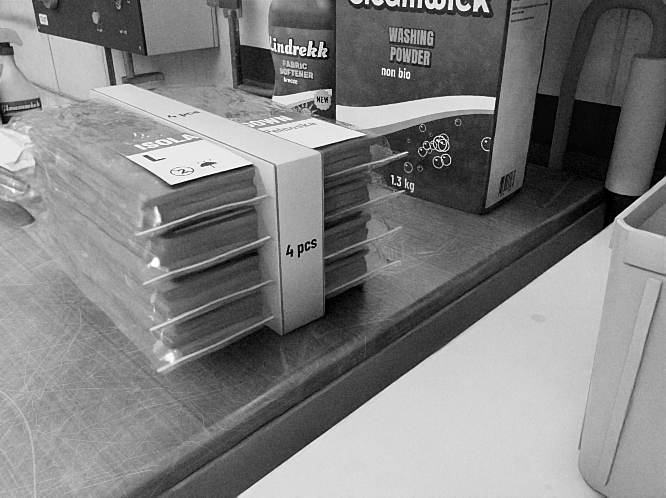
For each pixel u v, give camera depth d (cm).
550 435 32.0
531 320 41.8
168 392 35.2
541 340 39.7
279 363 37.6
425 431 32.3
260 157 35.9
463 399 34.5
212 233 35.9
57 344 39.4
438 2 53.1
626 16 61.3
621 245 23.0
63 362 37.7
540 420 33.0
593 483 28.2
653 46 56.9
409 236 54.1
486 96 53.2
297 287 39.5
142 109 46.7
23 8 170.9
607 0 58.2
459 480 29.3
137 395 34.9
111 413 33.6
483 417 33.2
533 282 46.7
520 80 55.2
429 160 59.5
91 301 44.2
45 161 46.6
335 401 39.9
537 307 43.4
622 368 24.8
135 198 35.0
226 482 34.4
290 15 67.3
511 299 44.4
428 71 56.1
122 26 103.4
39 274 47.9
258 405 34.5
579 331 40.6
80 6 112.2
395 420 33.0
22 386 35.7
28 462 30.4
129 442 31.6
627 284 23.3
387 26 57.4
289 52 69.3
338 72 63.3
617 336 24.4
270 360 37.9
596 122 66.9
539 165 71.6
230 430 33.2
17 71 147.3
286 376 36.4
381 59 59.1
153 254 35.1
